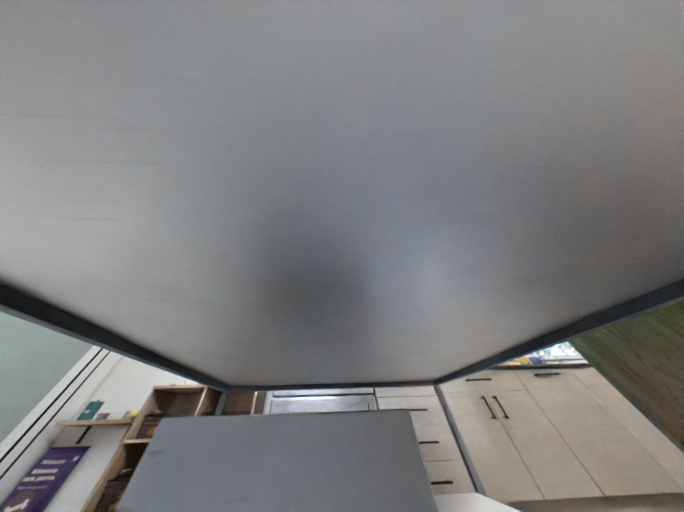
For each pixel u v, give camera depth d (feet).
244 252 0.973
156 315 1.466
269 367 2.817
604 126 0.597
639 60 0.488
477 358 2.780
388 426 0.975
